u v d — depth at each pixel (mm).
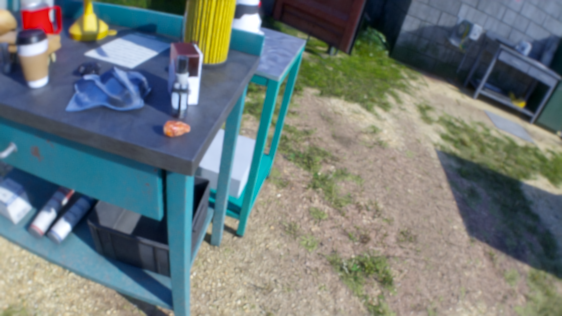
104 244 865
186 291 783
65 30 752
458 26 3844
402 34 4104
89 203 1006
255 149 1089
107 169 525
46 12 599
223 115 595
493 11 3643
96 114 494
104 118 491
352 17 3150
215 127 555
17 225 881
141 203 563
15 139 522
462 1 3668
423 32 4031
